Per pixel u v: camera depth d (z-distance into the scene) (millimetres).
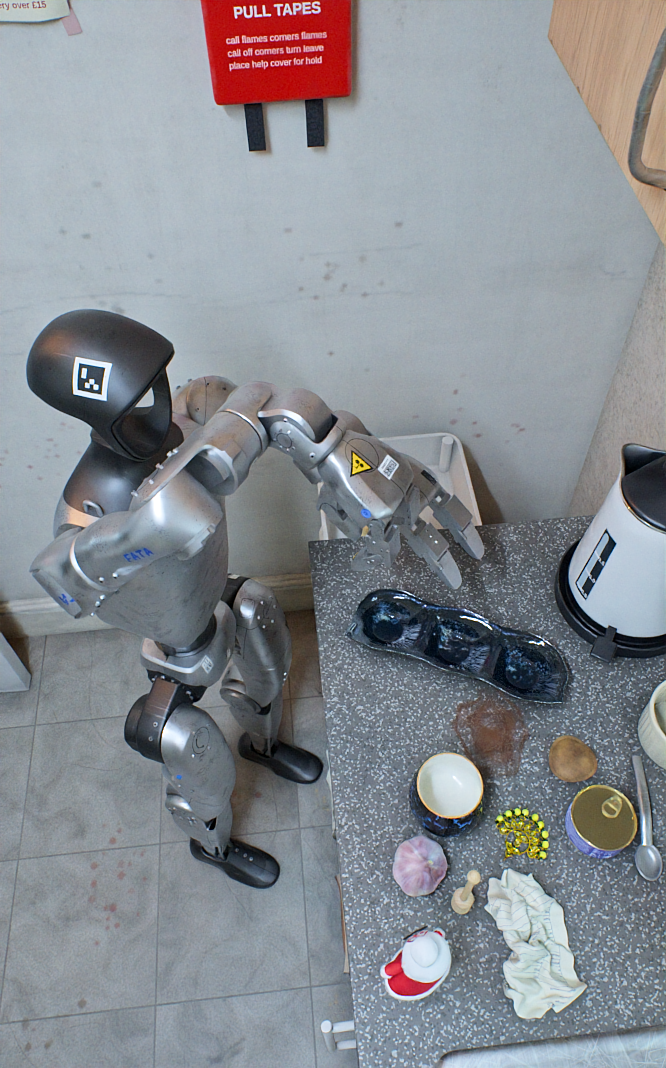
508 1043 773
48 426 1531
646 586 920
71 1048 1558
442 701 978
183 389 982
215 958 1643
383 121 1134
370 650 1020
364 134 1146
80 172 1149
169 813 1815
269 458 1664
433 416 1614
